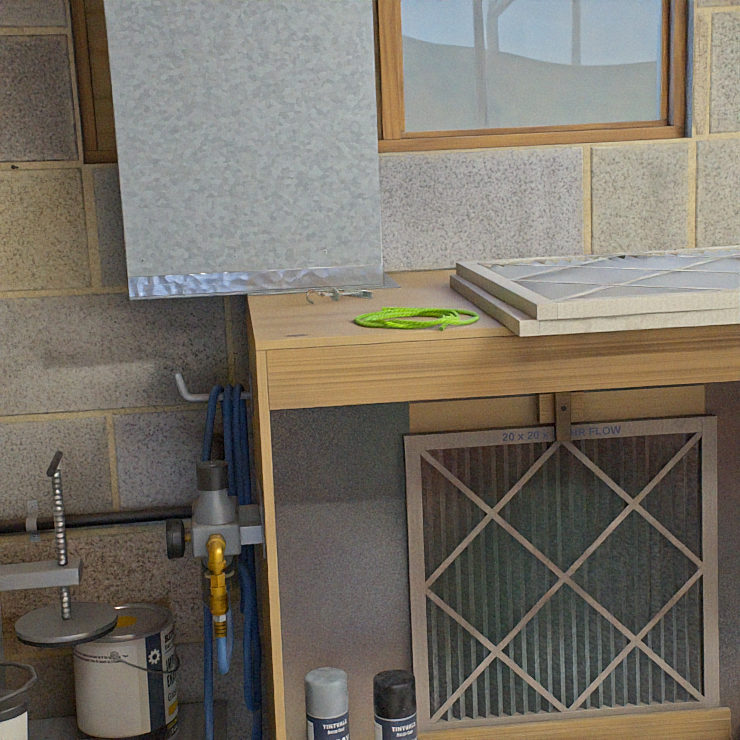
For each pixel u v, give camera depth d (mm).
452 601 2200
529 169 2312
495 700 2235
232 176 2073
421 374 1704
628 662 2259
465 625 2200
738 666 2291
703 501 2211
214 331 2297
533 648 2224
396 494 2170
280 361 1680
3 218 2224
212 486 1768
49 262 2245
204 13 2028
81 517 2295
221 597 1738
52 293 2258
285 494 2148
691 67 2327
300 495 2151
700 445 2202
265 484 1705
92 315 2268
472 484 2174
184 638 2387
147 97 2038
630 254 2101
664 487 2213
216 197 2075
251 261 2098
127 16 2016
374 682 2079
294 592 2178
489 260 2099
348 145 2086
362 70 2069
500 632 2226
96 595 2351
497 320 1755
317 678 2096
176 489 2335
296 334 1709
